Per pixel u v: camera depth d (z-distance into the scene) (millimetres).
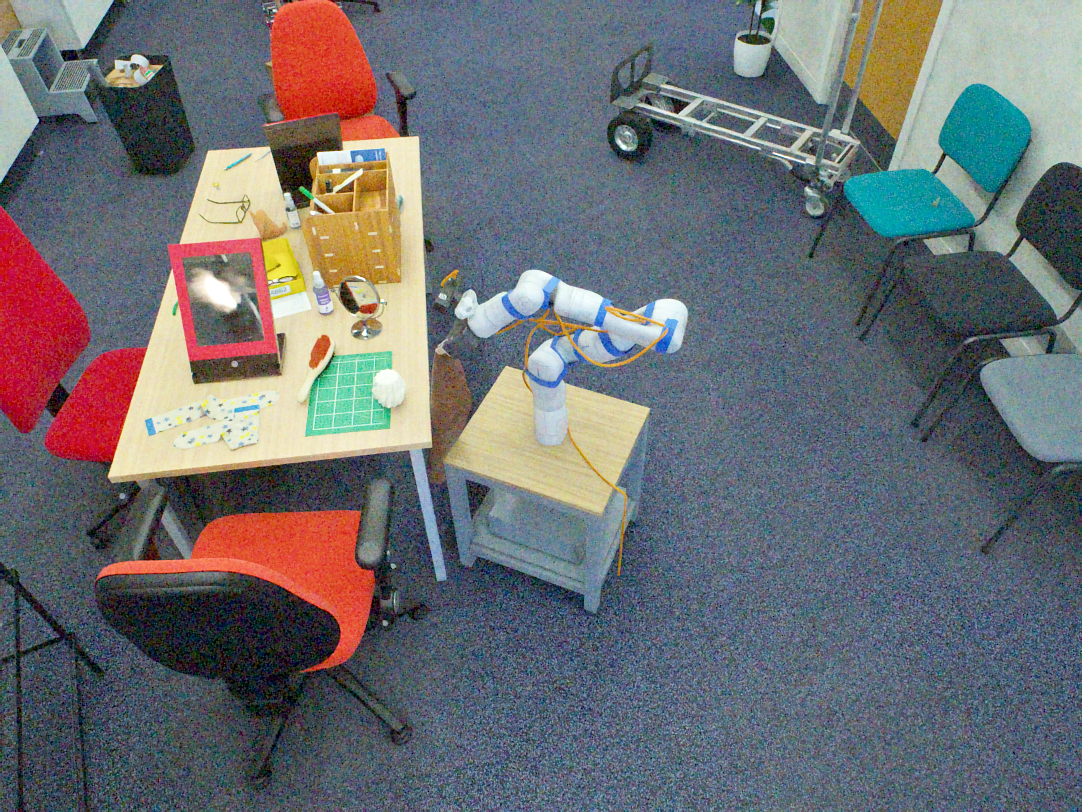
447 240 3922
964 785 2205
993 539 2665
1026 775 2224
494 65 5250
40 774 2224
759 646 2481
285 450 2056
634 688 2389
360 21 5734
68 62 4809
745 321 3517
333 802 2174
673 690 2385
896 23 4073
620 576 2647
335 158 2519
